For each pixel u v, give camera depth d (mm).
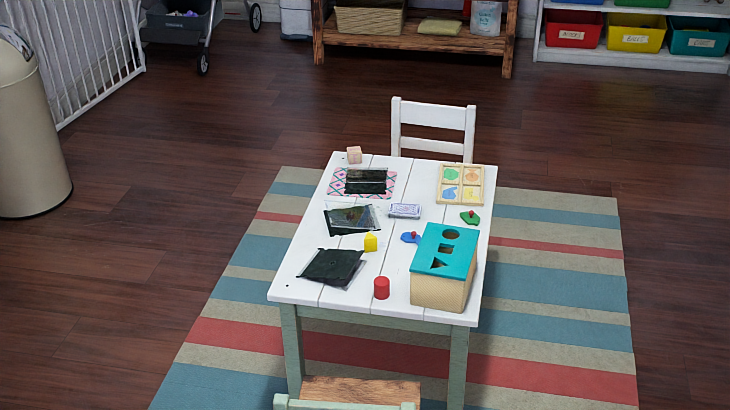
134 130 3588
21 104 2803
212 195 3134
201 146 3457
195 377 2327
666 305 2554
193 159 3367
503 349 2399
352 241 2075
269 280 2689
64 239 2909
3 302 2624
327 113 3691
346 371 2336
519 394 2251
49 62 3528
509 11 3764
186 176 3255
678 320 2495
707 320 2493
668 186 3130
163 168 3310
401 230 2112
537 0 4270
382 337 2451
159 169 3304
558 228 2906
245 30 4554
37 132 2898
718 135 3457
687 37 3901
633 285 2639
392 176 2329
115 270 2753
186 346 2434
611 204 3028
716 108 3664
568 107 3699
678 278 2664
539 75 3990
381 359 2374
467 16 4289
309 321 2517
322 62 4132
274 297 1907
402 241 2072
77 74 3762
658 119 3587
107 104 3808
